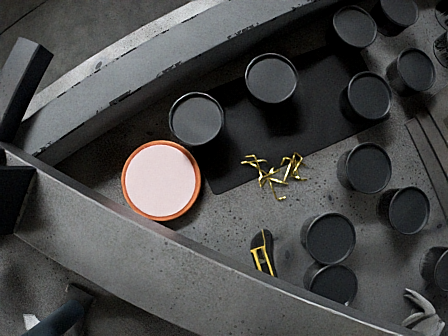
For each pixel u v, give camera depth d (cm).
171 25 68.4
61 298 66.1
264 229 65.5
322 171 67.7
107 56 68.0
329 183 67.6
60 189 47.1
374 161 60.6
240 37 57.7
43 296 66.1
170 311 46.7
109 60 68.0
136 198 64.0
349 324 46.8
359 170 60.5
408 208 60.4
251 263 66.9
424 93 68.6
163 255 46.9
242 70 68.2
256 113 67.8
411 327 62.9
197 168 64.4
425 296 66.9
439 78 68.8
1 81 49.6
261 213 67.2
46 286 66.2
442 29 69.3
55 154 60.8
